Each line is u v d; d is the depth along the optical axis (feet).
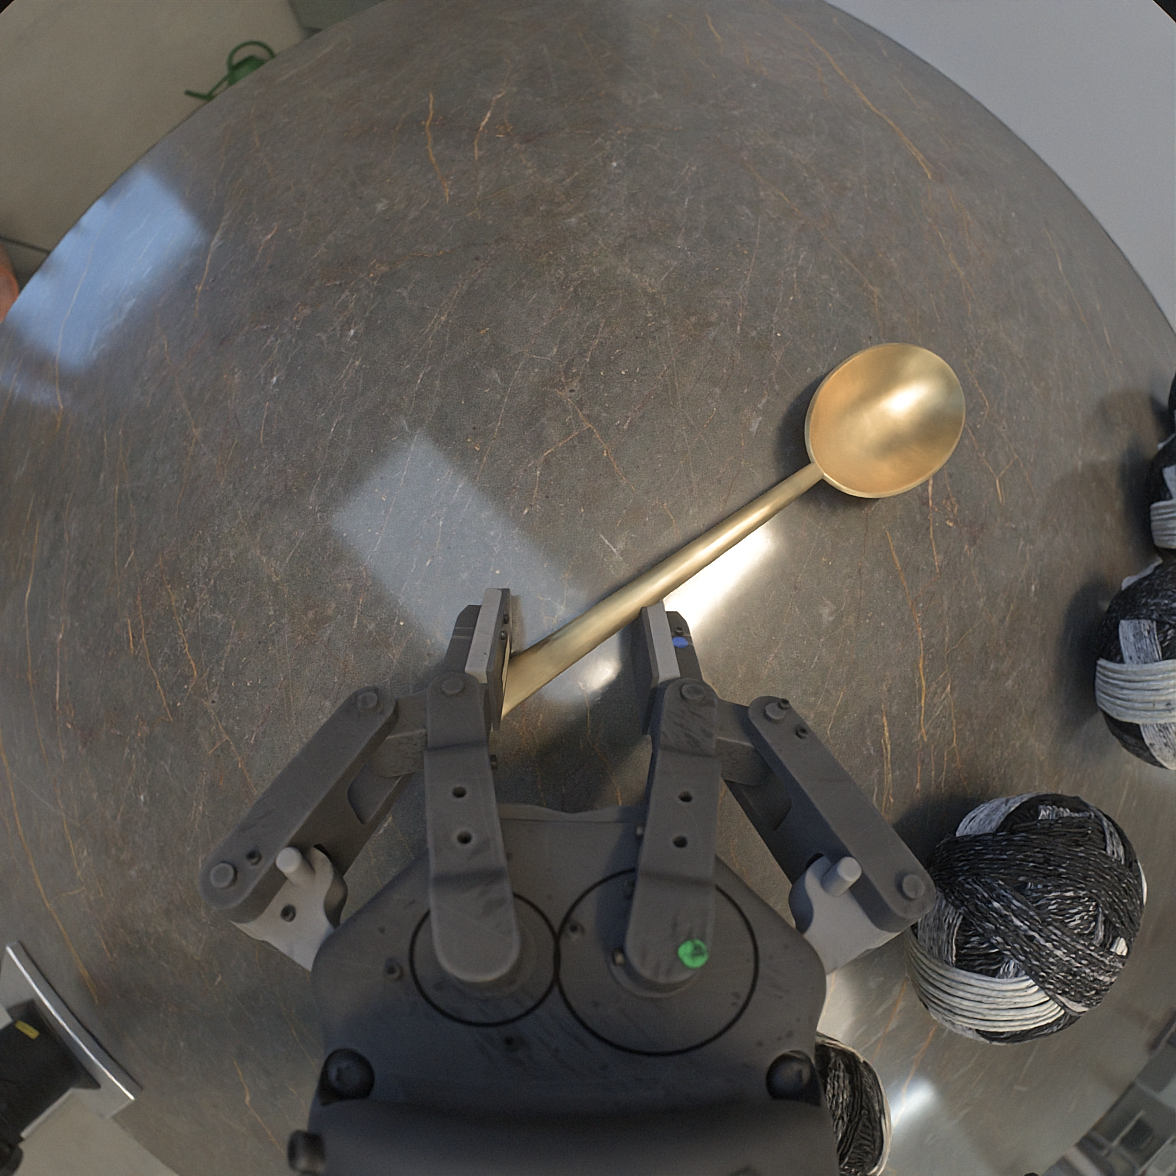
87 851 0.475
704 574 0.527
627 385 0.536
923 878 0.227
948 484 0.544
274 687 0.505
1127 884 0.242
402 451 0.524
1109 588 0.550
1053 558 0.546
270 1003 0.476
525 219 0.547
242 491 0.516
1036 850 0.322
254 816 0.246
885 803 0.518
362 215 0.542
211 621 0.506
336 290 0.534
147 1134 0.413
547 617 0.519
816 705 0.522
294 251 0.536
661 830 0.249
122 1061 0.437
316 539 0.516
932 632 0.532
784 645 0.525
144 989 0.462
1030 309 0.575
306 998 0.479
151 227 0.535
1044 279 0.585
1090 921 0.243
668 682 0.380
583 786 0.510
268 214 0.540
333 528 0.517
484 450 0.527
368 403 0.526
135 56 1.565
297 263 0.535
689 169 0.561
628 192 0.555
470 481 0.524
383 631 0.513
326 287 0.534
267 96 0.560
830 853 0.265
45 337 0.518
